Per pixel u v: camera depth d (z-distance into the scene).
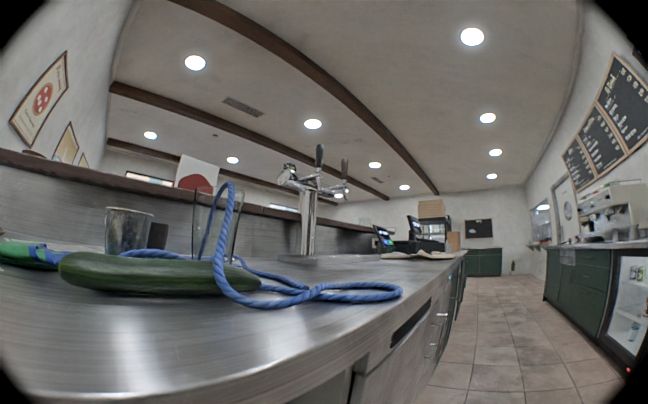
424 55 1.347
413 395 0.430
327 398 0.182
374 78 1.798
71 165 0.277
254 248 0.747
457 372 0.791
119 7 0.384
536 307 1.495
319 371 0.091
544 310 1.328
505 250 4.330
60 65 0.347
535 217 3.762
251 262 0.550
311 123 2.804
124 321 0.076
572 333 0.654
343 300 0.191
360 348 0.126
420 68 1.536
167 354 0.060
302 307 0.171
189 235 0.570
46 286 0.065
